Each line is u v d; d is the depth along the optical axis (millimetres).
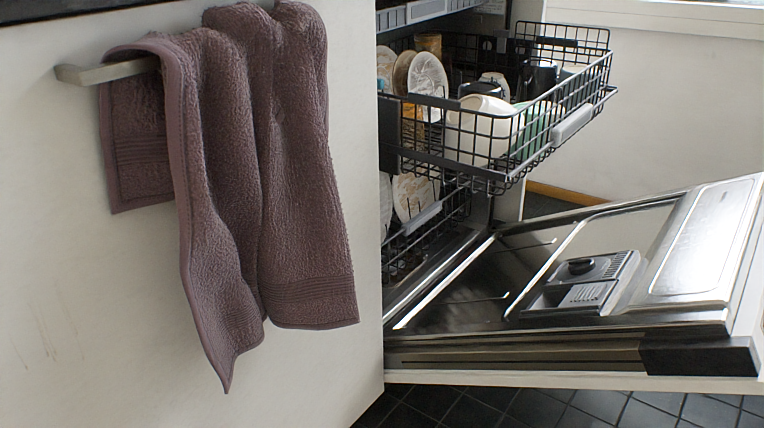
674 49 1621
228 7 520
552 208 1961
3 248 454
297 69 585
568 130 928
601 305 838
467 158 887
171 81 459
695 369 692
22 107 436
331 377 921
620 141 1820
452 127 823
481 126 868
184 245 507
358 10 724
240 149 548
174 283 604
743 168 1638
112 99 480
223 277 574
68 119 467
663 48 1637
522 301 994
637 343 743
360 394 1019
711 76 1593
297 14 572
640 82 1712
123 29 484
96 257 522
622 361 751
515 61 1241
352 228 851
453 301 1127
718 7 1501
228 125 532
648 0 1599
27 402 506
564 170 1978
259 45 542
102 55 475
